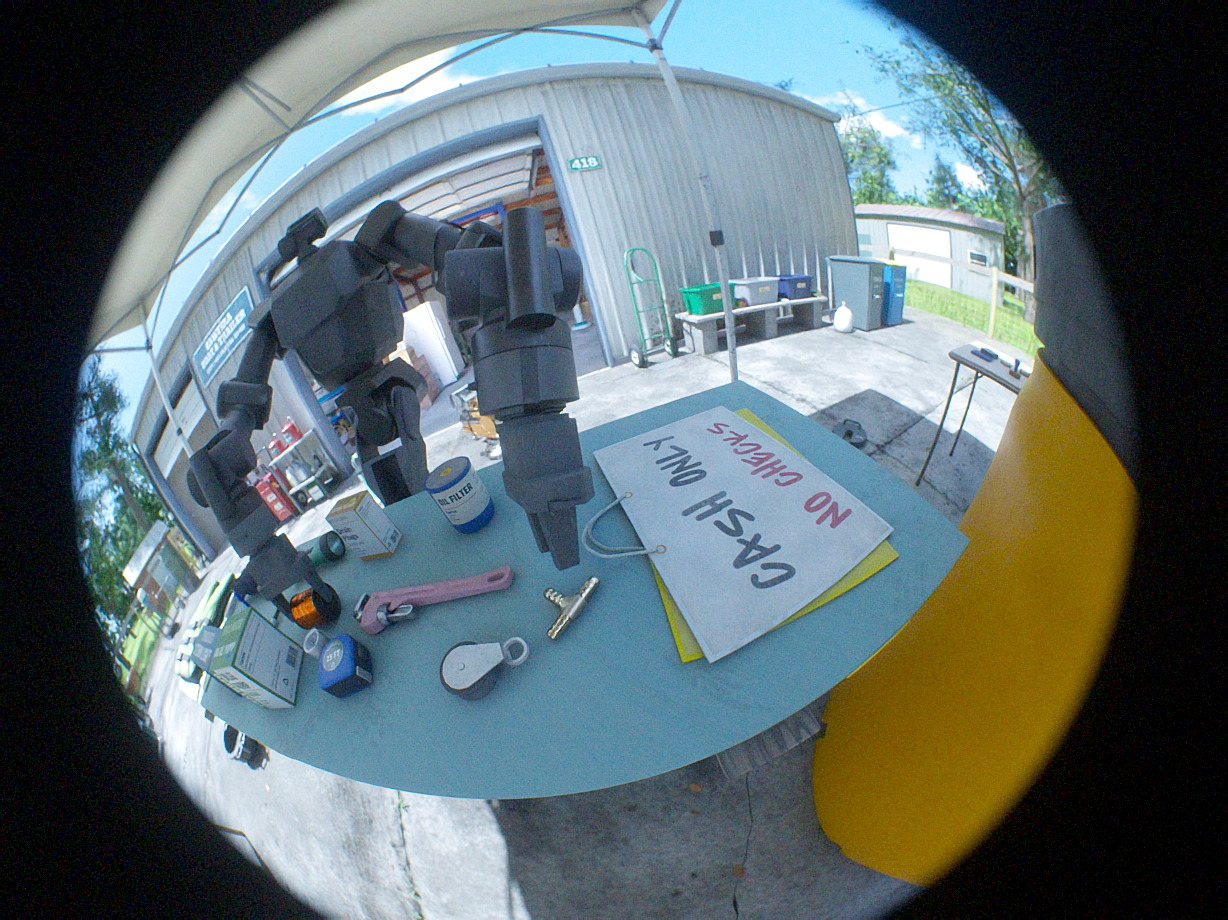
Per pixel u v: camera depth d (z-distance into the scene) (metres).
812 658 0.181
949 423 1.233
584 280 2.931
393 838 0.296
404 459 0.587
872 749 0.240
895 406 1.561
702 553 0.290
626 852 0.355
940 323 2.865
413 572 0.377
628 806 0.489
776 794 0.404
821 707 0.569
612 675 0.222
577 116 1.765
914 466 1.125
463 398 2.193
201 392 1.576
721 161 2.279
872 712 0.308
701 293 2.723
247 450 0.220
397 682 0.233
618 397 2.670
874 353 2.315
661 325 3.304
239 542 0.191
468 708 0.209
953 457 1.034
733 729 0.158
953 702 0.121
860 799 0.182
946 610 0.232
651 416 0.571
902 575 0.196
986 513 0.202
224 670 0.106
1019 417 0.144
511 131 1.788
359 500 0.372
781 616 0.213
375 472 0.593
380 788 0.478
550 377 0.219
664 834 0.391
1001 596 0.116
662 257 2.881
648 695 0.200
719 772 0.521
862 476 0.311
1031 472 0.105
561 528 0.244
